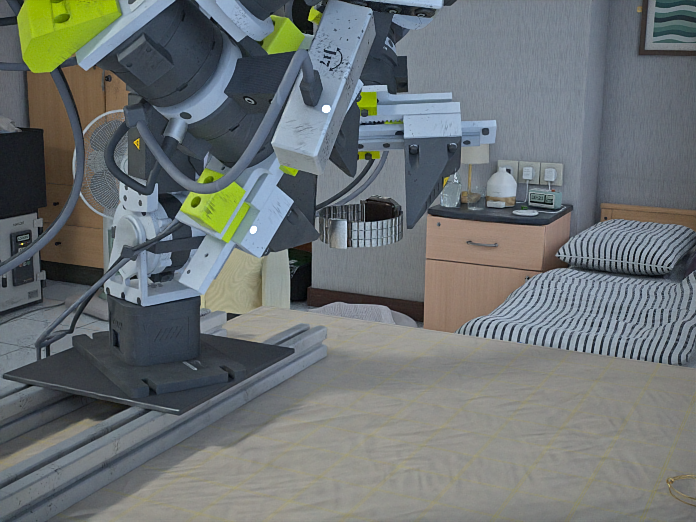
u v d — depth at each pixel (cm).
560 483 91.3
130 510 84.7
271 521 83.2
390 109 73.4
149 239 101.8
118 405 109.2
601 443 100.7
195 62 52.5
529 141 383.6
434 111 73.0
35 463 84.2
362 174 101.1
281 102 46.9
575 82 371.8
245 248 60.2
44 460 85.0
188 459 95.3
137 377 101.3
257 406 109.5
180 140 55.2
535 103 379.8
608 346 233.8
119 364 105.3
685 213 390.1
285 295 225.2
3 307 414.1
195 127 55.3
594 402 112.4
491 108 387.7
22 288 422.9
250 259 218.6
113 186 414.0
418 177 71.5
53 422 104.0
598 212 409.5
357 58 51.7
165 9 50.1
